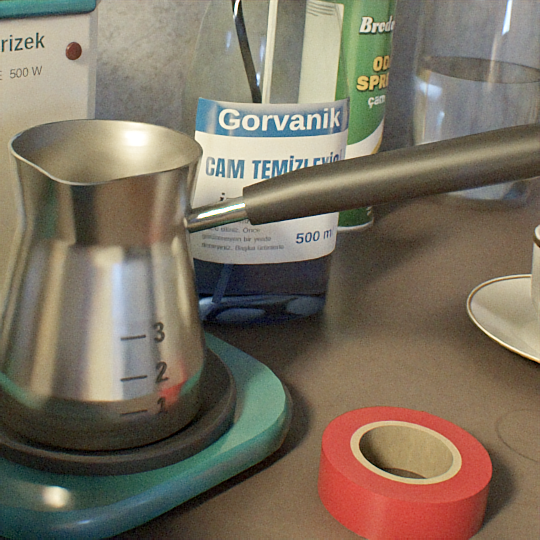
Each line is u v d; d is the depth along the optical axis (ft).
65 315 1.191
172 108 2.025
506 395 1.510
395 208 2.281
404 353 1.619
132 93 1.942
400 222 2.195
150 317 1.207
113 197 1.139
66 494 1.138
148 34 1.934
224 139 1.573
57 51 1.409
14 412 1.236
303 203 1.206
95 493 1.143
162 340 1.218
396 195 1.190
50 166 1.342
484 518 1.224
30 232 1.212
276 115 1.570
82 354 1.190
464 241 2.109
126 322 1.194
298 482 1.272
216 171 1.590
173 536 1.159
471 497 1.164
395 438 1.302
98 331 1.188
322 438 1.258
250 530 1.178
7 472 1.171
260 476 1.280
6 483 1.151
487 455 1.243
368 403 1.465
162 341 1.220
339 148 1.640
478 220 2.237
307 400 1.463
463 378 1.552
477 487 1.178
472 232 2.162
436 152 1.177
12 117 1.383
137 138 1.366
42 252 1.201
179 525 1.179
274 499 1.236
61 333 1.193
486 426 1.424
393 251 2.032
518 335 1.657
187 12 1.991
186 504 1.217
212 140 1.578
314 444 1.356
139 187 1.155
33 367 1.209
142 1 1.905
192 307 1.269
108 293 1.186
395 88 2.548
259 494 1.244
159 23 1.947
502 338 1.591
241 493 1.244
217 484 1.226
